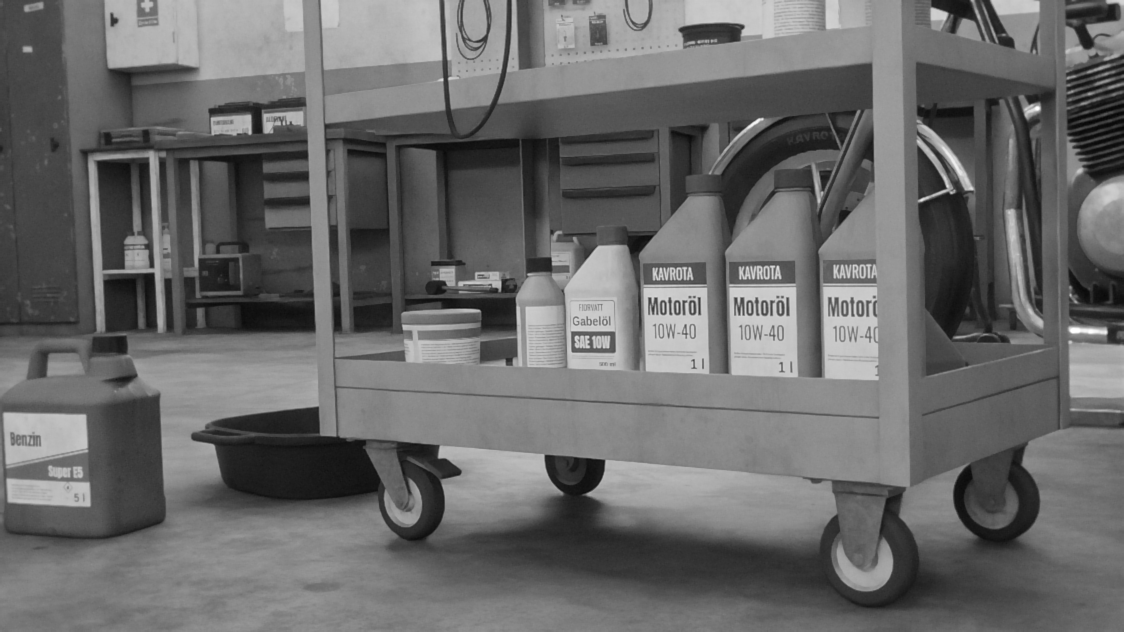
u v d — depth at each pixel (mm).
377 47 6556
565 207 5691
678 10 6040
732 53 1385
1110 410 2736
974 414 1426
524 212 2102
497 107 1598
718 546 1672
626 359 1575
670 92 1494
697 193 1511
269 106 6519
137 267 6751
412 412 1689
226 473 2173
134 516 1869
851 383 1328
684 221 1513
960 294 2791
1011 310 5028
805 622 1333
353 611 1426
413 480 1746
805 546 1657
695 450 1442
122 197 6954
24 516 1868
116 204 6910
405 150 6540
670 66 1431
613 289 1569
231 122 6594
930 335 1575
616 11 6135
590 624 1350
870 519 1359
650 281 1536
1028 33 5574
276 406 3326
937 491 1979
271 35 6745
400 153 6549
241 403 3416
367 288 6653
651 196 5565
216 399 3527
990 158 5567
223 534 1836
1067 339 1637
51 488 1848
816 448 1356
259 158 6722
